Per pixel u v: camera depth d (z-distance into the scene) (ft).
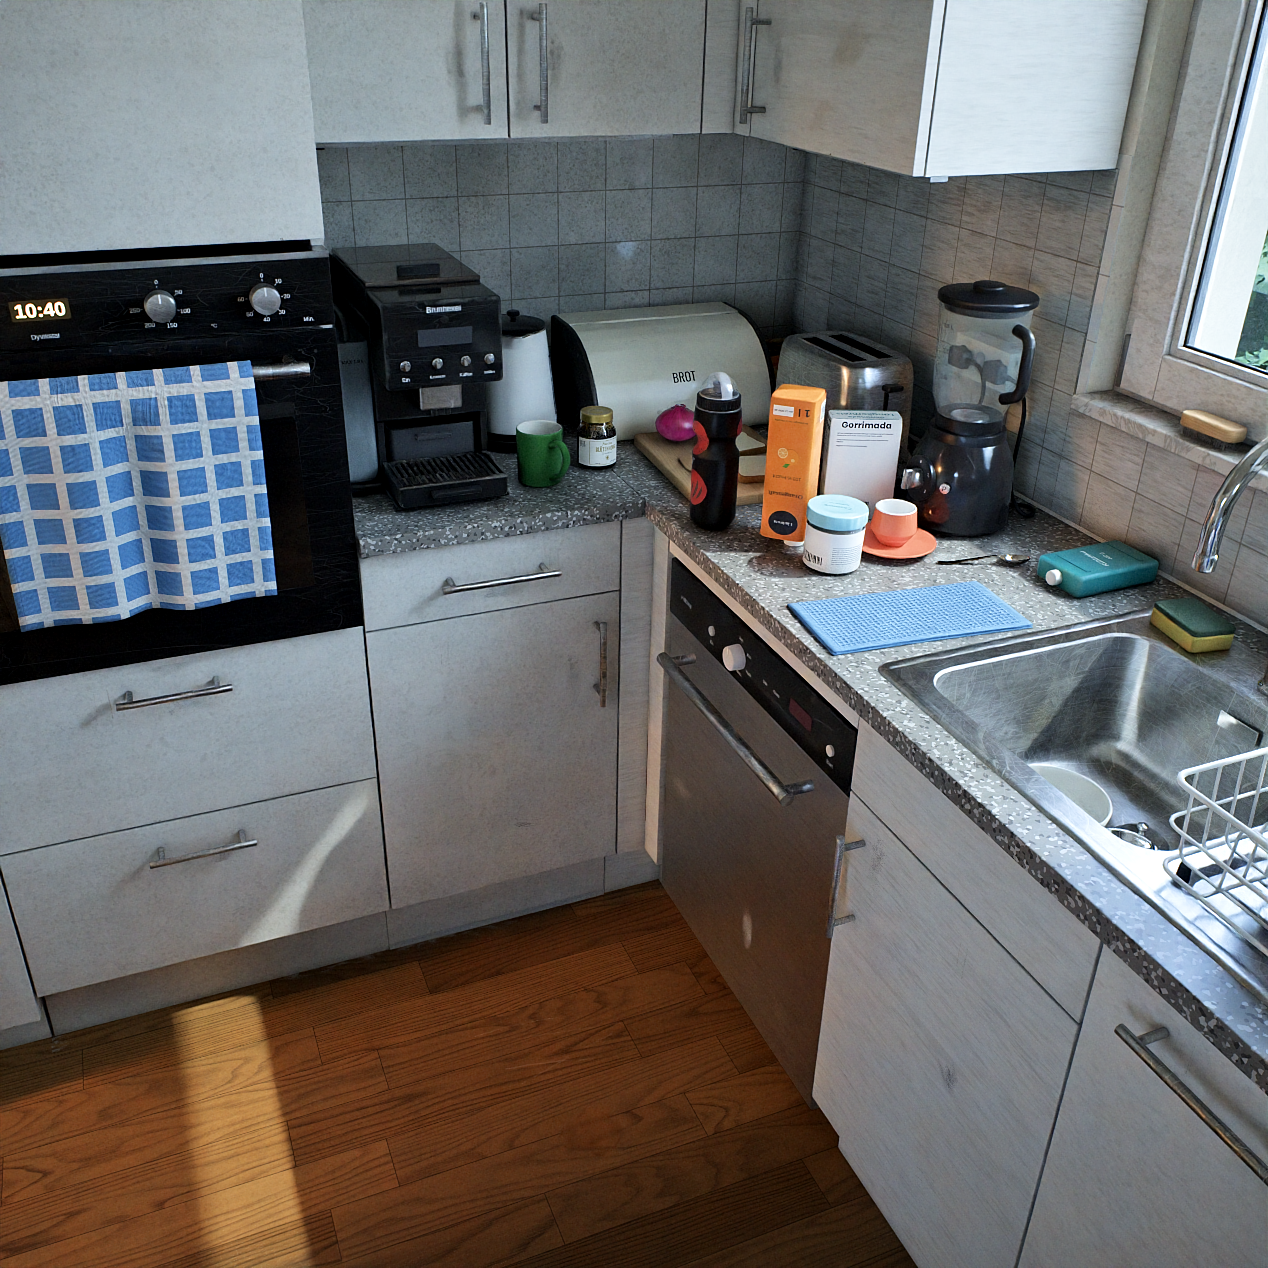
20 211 5.030
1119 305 6.121
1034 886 4.246
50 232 5.106
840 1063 5.870
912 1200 5.436
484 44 6.009
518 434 6.734
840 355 7.228
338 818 6.964
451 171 7.471
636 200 8.008
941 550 6.194
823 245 8.310
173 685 6.215
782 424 5.860
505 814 7.423
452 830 7.320
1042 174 6.289
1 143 4.900
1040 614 5.586
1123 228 5.917
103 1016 7.196
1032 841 4.102
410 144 6.373
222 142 5.206
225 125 5.182
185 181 5.217
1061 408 6.447
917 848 4.907
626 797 7.741
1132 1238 4.074
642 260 8.209
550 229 7.871
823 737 5.508
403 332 6.052
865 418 6.280
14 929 6.480
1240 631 5.478
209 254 5.367
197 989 7.372
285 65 5.169
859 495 6.465
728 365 7.712
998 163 5.561
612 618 7.087
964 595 5.700
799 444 5.875
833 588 5.781
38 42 4.799
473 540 6.402
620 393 7.453
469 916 7.954
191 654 6.179
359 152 7.219
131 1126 6.584
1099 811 5.025
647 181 7.979
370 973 7.625
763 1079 6.953
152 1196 6.212
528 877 8.003
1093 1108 4.150
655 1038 7.205
